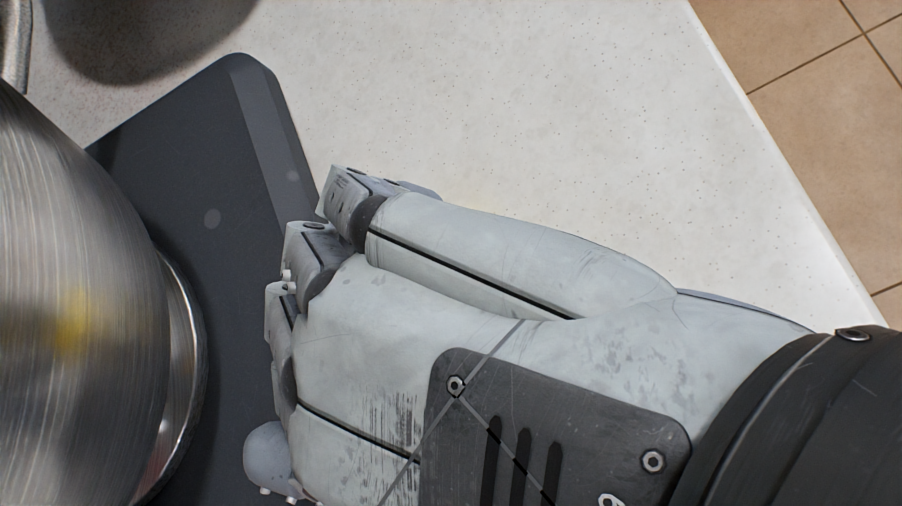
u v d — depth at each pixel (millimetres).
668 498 86
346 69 308
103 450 181
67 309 163
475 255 108
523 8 281
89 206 186
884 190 1034
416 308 111
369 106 299
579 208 257
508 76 278
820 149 1077
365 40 307
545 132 268
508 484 99
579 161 261
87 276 173
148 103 348
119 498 199
